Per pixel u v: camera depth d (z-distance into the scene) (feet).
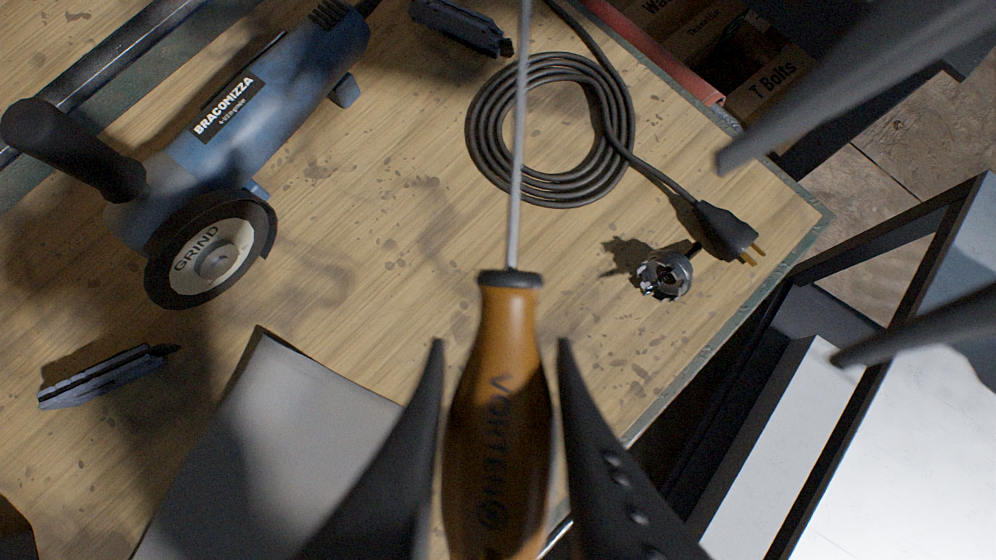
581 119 1.751
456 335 1.601
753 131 0.417
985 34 1.884
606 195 1.692
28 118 1.027
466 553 0.482
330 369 1.583
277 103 1.481
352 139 1.745
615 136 1.691
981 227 2.191
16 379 1.586
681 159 1.716
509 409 0.467
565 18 1.816
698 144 1.727
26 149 1.034
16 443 1.544
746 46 3.885
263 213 1.523
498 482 0.464
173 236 1.262
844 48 0.389
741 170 1.706
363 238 1.670
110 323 1.621
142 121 1.770
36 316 1.628
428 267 1.648
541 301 1.620
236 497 1.497
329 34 1.521
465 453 0.471
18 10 1.382
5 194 1.726
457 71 1.795
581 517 0.363
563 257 1.650
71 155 1.106
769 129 0.412
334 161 1.728
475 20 1.698
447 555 1.468
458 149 1.732
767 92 3.405
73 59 1.583
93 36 1.579
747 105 3.384
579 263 1.645
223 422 1.511
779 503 3.195
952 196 2.390
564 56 1.783
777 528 3.164
